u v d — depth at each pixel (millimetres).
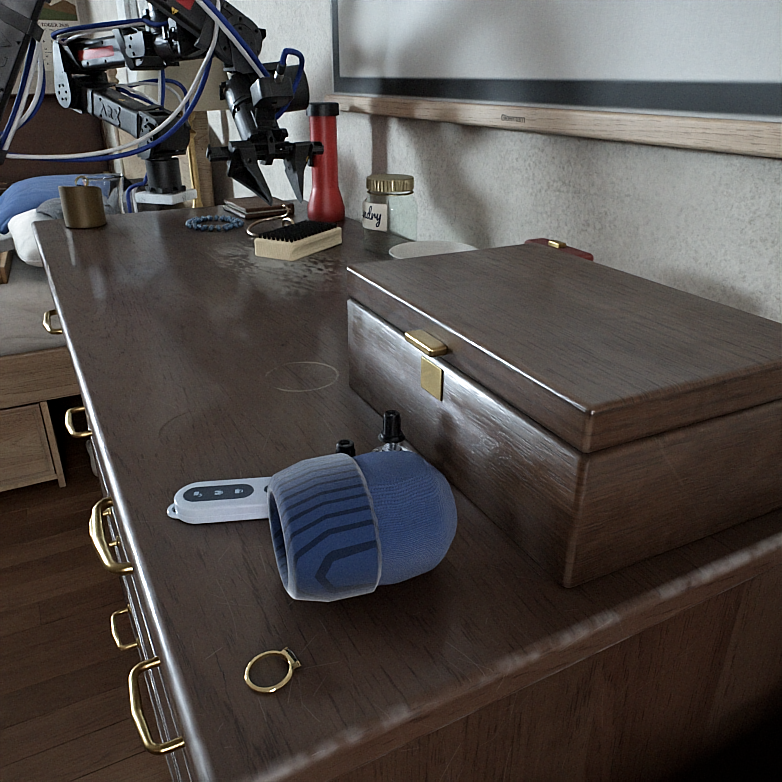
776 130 494
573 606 312
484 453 364
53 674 1352
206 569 335
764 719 490
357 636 295
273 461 428
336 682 273
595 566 324
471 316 387
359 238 1005
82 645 1421
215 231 1049
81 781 1148
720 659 417
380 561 292
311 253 911
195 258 897
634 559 336
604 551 322
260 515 370
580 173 704
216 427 469
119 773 1161
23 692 1313
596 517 310
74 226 1065
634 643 360
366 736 255
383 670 279
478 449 369
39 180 2602
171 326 656
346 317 680
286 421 478
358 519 287
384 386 468
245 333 639
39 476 1917
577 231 724
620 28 606
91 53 1258
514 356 332
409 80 924
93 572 1629
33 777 1155
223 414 487
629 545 329
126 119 1257
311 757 246
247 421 478
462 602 314
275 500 297
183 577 330
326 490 291
